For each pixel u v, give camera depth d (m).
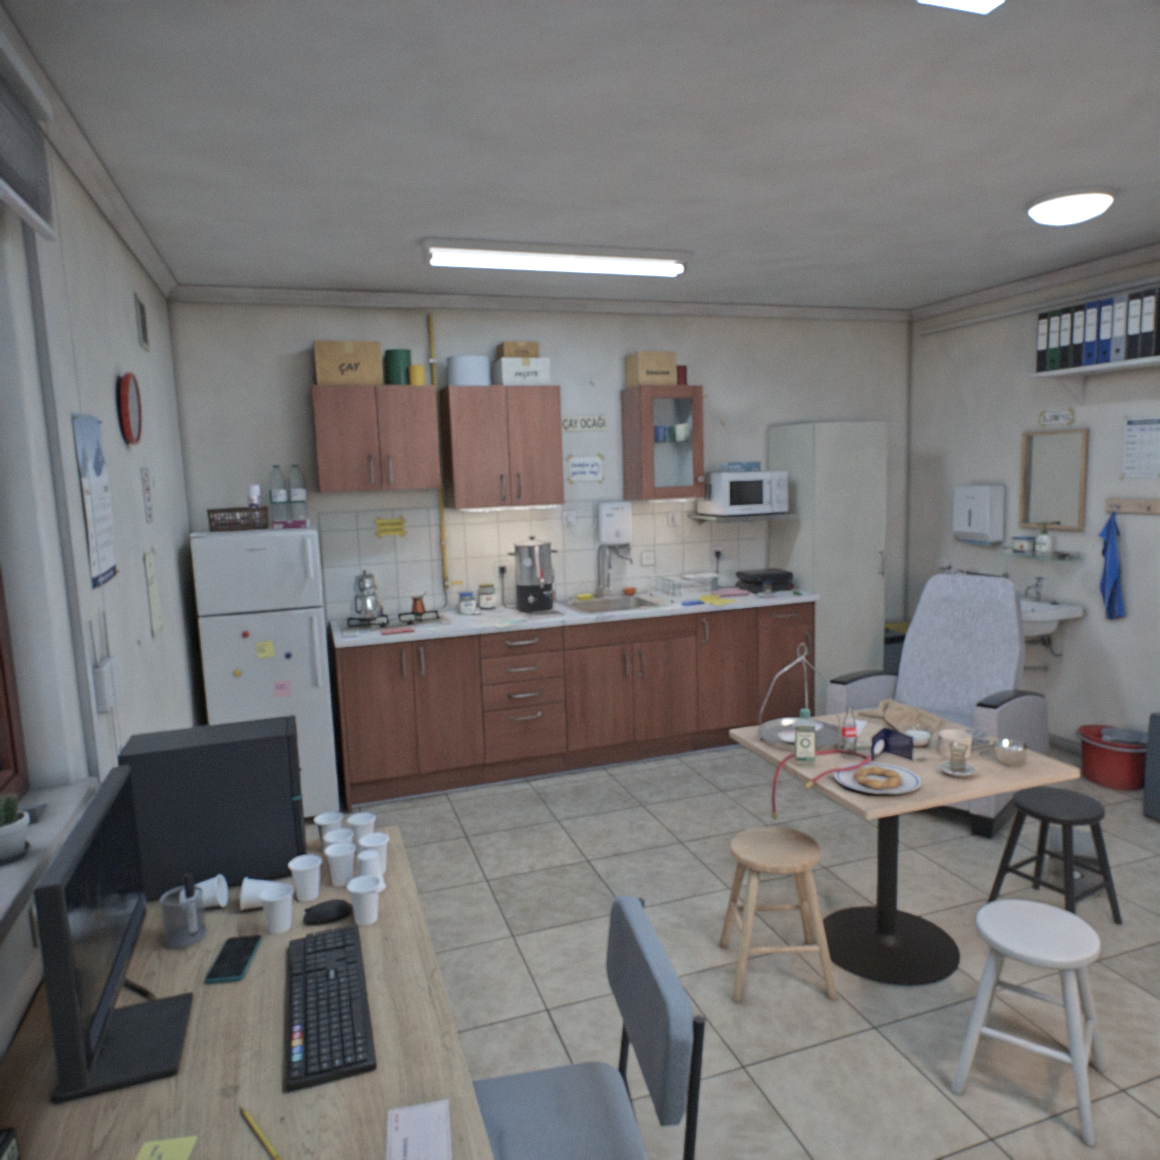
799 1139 2.104
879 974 2.746
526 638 4.426
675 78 2.111
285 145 2.454
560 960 2.901
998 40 1.972
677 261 3.845
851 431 5.010
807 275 4.434
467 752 4.394
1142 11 1.863
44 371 1.972
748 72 2.092
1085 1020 2.280
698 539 5.330
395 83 2.087
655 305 5.016
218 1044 1.435
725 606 4.755
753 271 4.298
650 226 3.420
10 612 1.896
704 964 2.850
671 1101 1.319
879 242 3.800
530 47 1.931
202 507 4.363
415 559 4.753
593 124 2.378
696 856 3.634
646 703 4.707
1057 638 4.753
